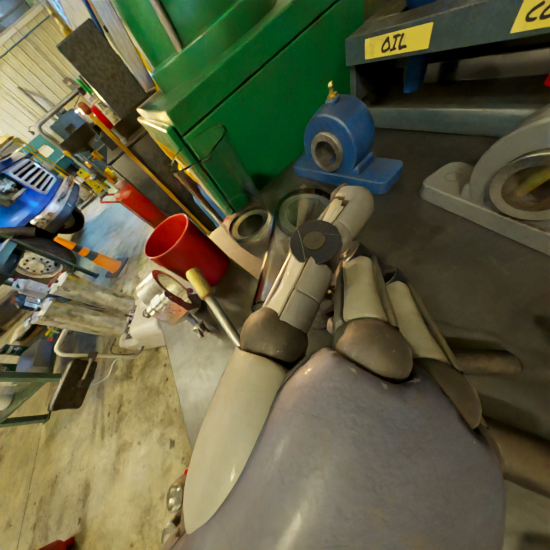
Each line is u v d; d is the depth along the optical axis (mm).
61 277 1173
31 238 2719
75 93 1327
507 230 172
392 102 338
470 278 173
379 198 256
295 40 302
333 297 112
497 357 130
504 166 150
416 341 53
